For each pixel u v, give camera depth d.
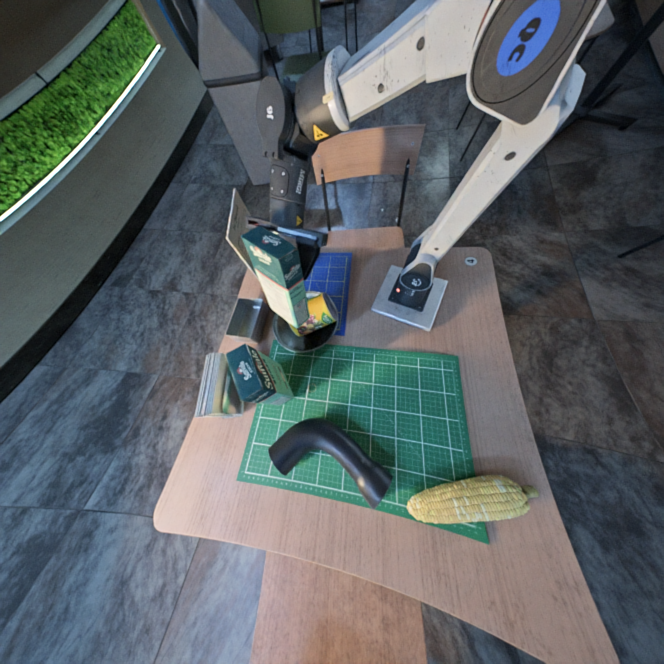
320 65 0.252
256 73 1.475
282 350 0.553
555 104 0.206
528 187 1.634
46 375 1.494
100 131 1.898
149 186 2.055
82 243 1.702
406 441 0.440
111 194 1.860
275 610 0.603
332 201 1.863
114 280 1.777
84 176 1.760
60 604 1.052
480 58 0.186
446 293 0.564
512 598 0.360
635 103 1.779
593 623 0.351
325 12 3.230
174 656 0.942
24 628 1.047
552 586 0.362
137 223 1.959
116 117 1.963
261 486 0.444
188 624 0.962
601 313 1.228
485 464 0.416
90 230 1.741
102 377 1.441
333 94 0.250
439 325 0.532
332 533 0.404
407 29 0.206
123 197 1.911
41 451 1.305
